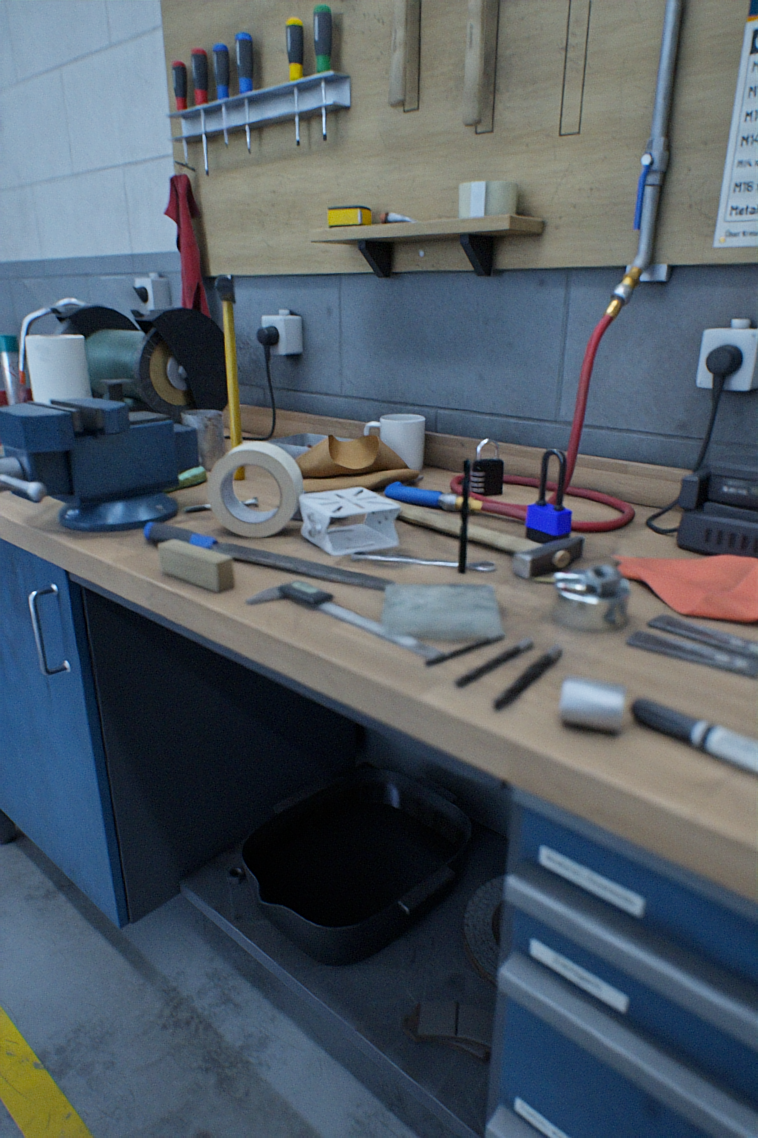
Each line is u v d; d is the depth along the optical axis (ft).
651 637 2.234
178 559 2.686
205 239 5.505
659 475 3.611
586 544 3.122
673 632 2.287
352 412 5.044
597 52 3.371
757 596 2.515
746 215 3.144
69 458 3.145
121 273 6.449
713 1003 1.643
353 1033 3.633
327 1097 3.872
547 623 2.368
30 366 4.247
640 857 1.672
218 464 3.102
